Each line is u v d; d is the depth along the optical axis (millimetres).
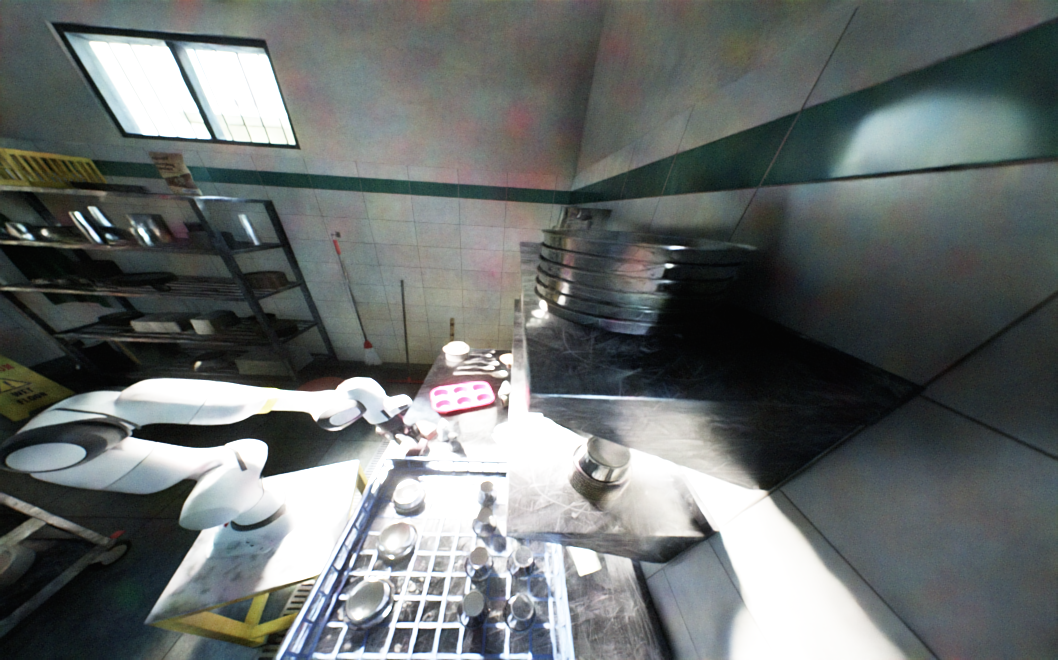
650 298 305
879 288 246
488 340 2494
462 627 566
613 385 234
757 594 334
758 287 366
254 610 957
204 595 693
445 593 614
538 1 1281
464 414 1155
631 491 465
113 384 2183
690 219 522
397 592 616
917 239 225
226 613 1068
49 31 1336
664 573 513
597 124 1267
